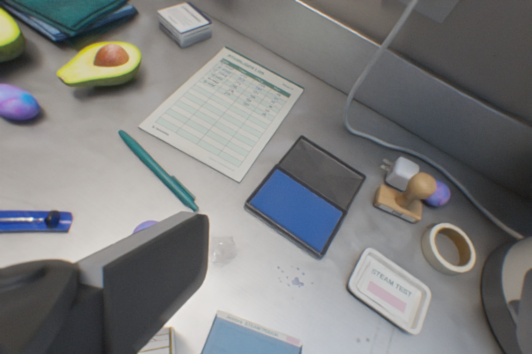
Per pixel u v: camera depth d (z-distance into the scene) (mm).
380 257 355
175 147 381
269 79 480
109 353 54
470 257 377
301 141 432
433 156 482
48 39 425
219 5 510
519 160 441
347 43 446
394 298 340
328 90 506
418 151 480
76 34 421
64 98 383
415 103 458
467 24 372
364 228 386
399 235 393
